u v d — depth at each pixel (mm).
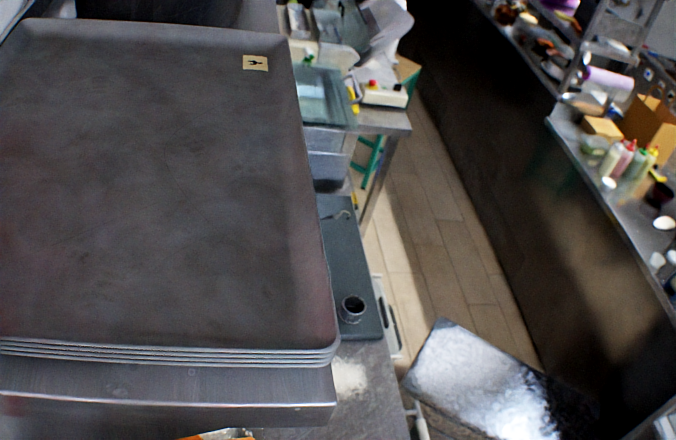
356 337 1405
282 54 555
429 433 2026
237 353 288
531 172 2750
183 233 357
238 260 352
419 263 2912
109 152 399
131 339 287
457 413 1879
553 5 2691
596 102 2627
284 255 364
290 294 341
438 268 2914
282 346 307
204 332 306
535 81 2724
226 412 300
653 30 4817
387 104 2309
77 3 581
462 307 2744
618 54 2380
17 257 308
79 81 460
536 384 2045
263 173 421
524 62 2826
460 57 3590
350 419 1239
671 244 2058
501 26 3110
